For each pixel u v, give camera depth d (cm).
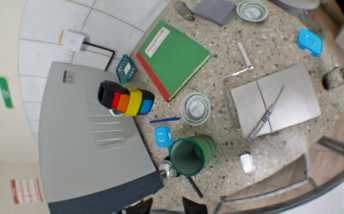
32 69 32.1
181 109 35.9
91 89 45.3
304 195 12.9
